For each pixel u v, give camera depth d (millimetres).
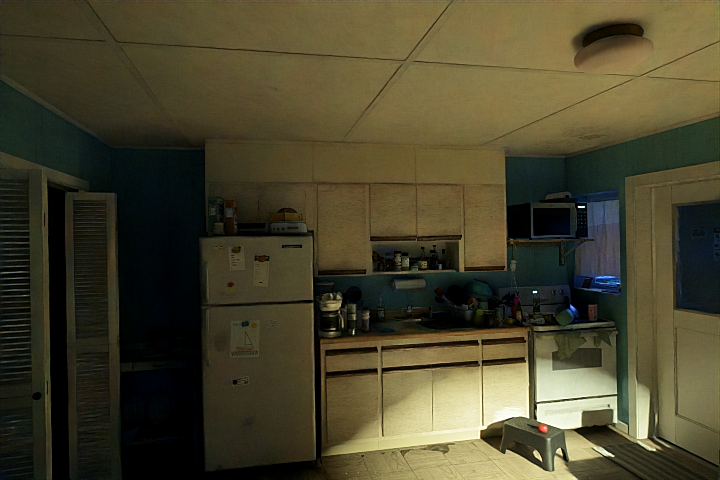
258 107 2752
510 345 3736
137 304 3747
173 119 2971
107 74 2171
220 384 3094
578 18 1687
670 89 2533
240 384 3119
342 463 3397
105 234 3054
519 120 3161
